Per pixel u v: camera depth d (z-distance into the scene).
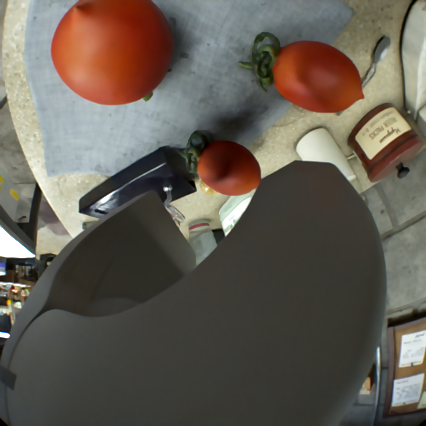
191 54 0.093
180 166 0.212
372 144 0.189
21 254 0.260
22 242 0.232
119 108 0.115
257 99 0.145
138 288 0.070
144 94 0.069
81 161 0.146
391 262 0.253
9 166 0.743
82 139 0.125
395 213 0.253
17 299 1.942
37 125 0.088
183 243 0.112
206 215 0.409
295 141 0.225
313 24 0.072
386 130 0.161
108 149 0.149
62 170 0.144
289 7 0.061
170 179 0.192
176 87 0.116
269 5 0.061
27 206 1.236
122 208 0.072
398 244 0.243
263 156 0.243
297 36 0.084
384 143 0.168
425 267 0.171
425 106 0.104
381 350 0.207
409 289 0.197
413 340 0.132
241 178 0.154
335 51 0.061
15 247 0.218
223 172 0.153
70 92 0.082
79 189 0.185
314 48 0.065
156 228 0.087
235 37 0.085
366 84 0.121
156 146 0.169
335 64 0.063
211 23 0.073
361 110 0.177
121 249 0.066
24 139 0.089
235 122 0.168
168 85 0.112
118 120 0.125
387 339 0.205
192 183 0.248
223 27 0.077
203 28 0.076
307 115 0.178
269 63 0.093
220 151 0.154
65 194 0.182
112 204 0.206
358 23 0.059
